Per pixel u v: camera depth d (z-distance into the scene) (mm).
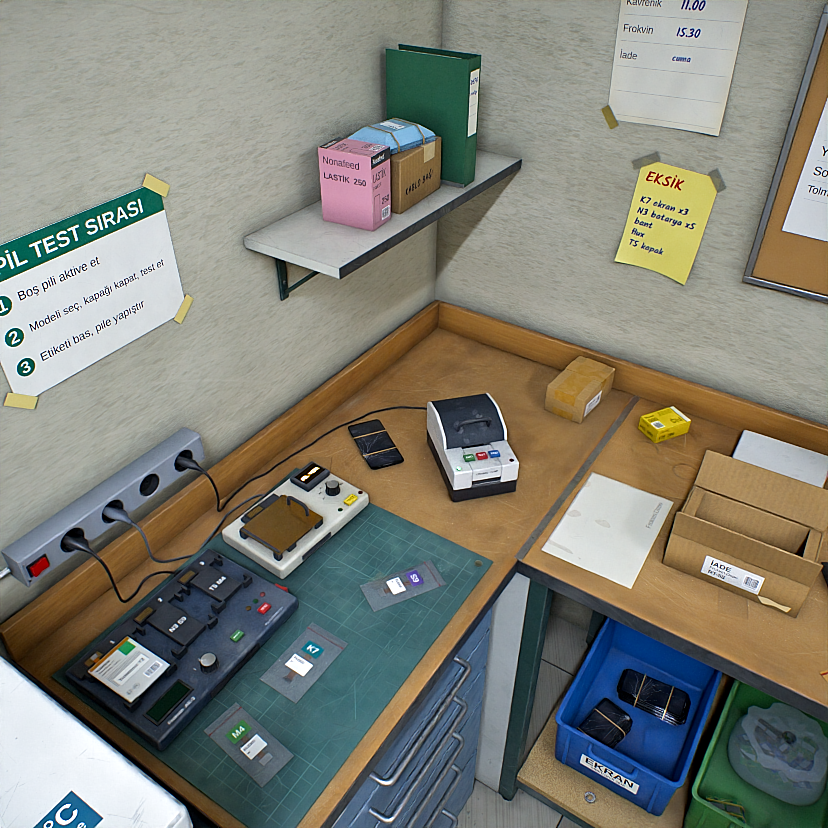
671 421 1543
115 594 1220
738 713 1841
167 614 1137
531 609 1380
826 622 1187
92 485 1159
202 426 1324
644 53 1330
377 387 1687
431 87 1355
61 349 1028
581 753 1670
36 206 930
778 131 1277
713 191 1384
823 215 1289
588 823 1654
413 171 1319
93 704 1059
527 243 1659
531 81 1471
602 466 1479
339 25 1269
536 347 1753
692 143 1363
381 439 1529
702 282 1483
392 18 1378
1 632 1078
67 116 924
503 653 1501
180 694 1038
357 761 1002
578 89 1428
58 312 1004
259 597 1174
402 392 1672
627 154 1439
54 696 1083
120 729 1031
